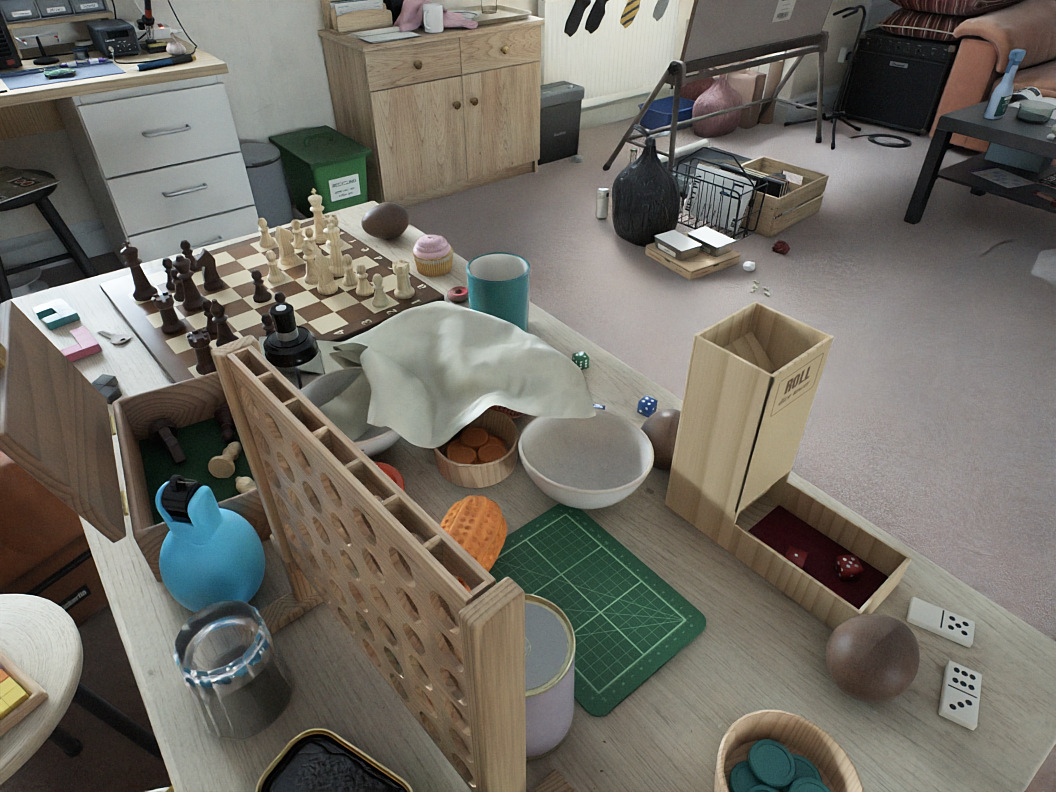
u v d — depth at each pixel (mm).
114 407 704
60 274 2629
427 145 2998
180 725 506
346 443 361
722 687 528
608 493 605
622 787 471
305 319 930
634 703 518
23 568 1257
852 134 3953
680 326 2326
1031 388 2048
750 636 563
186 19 2572
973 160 2991
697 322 2346
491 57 2986
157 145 2154
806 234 2896
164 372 852
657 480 705
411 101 2853
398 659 416
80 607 1360
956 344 2236
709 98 3787
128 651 553
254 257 1076
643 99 4220
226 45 2694
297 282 1011
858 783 440
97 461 594
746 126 4022
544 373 723
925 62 3739
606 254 2754
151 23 2239
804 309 2413
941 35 3599
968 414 1953
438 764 483
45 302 992
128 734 1009
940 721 507
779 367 606
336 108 3027
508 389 723
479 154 3190
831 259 2714
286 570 557
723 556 627
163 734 500
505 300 858
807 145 3804
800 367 538
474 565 298
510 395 718
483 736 327
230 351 429
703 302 2451
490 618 278
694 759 486
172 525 525
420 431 697
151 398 726
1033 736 498
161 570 539
